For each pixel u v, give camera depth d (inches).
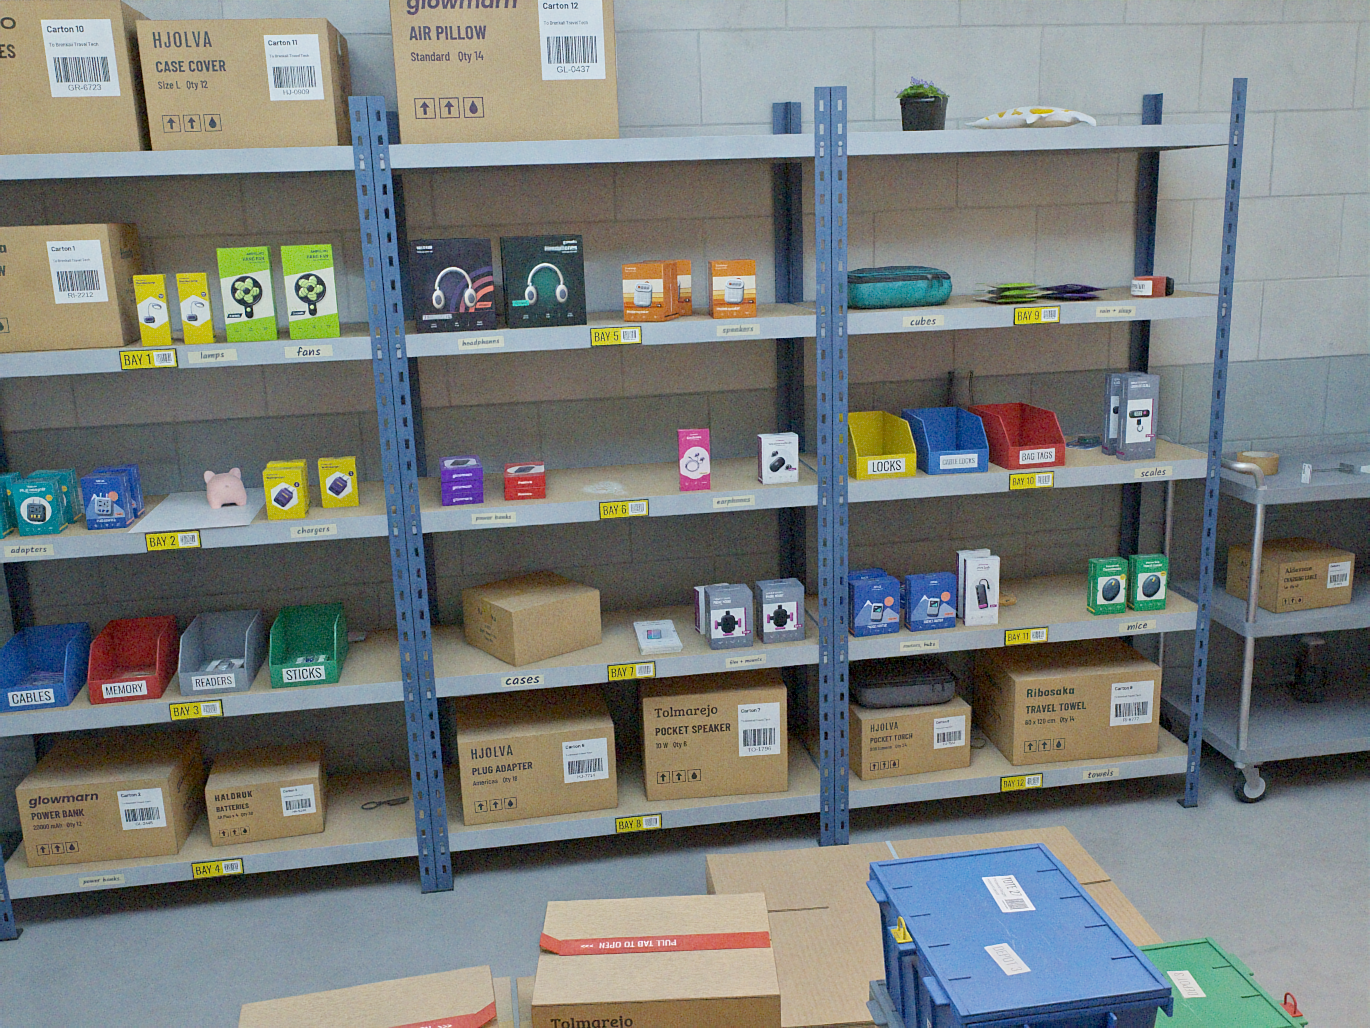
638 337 110.58
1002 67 126.77
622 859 124.70
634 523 131.64
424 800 117.46
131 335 109.24
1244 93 114.32
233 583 126.41
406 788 128.55
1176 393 138.08
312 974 107.44
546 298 110.29
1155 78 129.54
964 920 72.44
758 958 69.98
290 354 106.35
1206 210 133.74
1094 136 113.12
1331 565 131.05
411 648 113.87
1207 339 137.18
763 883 111.30
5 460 119.72
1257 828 126.45
